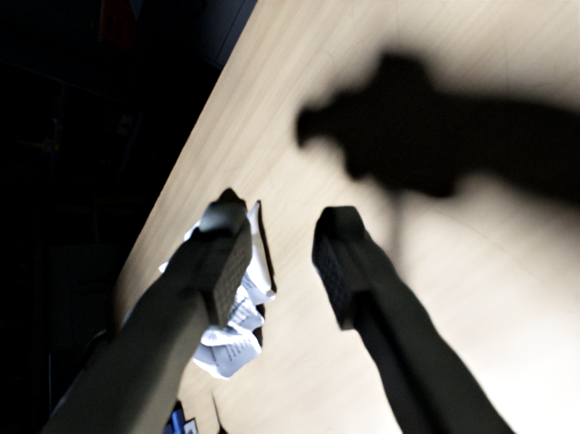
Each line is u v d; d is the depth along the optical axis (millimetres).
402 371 56
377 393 161
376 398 161
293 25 226
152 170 1970
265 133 245
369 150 172
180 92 1501
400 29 161
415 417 52
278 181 230
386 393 63
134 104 1525
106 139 1930
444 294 138
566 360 107
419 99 152
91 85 1385
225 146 292
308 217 205
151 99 1458
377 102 170
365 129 175
